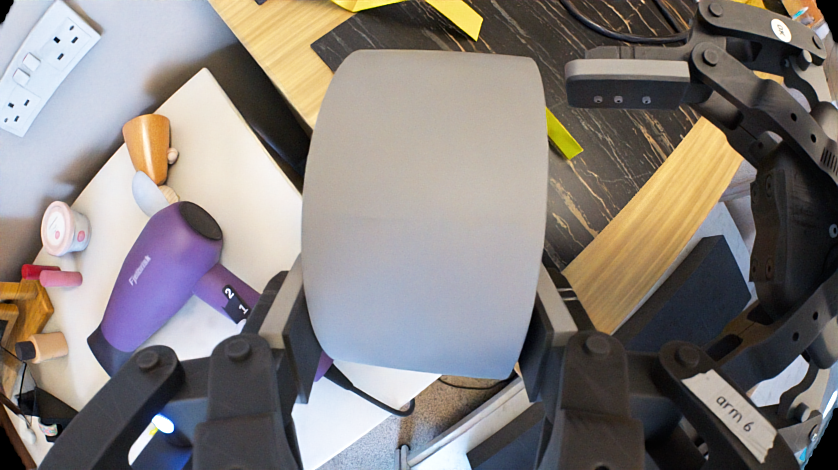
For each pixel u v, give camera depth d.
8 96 0.198
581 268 0.248
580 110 0.257
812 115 0.067
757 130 0.080
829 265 0.061
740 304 0.911
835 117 0.060
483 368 0.092
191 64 0.419
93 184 0.388
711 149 0.263
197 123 0.401
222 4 0.260
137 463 0.057
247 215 0.392
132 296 0.303
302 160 0.958
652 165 0.255
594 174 0.252
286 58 0.256
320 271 0.081
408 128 0.079
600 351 0.063
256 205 0.394
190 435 0.063
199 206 0.354
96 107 0.340
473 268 0.076
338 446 0.369
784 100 0.067
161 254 0.299
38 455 0.327
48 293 0.368
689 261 0.981
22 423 0.319
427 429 1.086
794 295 0.067
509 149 0.075
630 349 0.885
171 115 0.401
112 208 0.386
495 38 0.261
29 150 0.281
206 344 0.375
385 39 0.257
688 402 0.052
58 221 0.331
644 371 0.065
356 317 0.085
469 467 0.934
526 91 0.081
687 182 0.259
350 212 0.078
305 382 0.082
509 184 0.074
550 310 0.079
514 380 1.008
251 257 0.388
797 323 0.062
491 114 0.078
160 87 0.407
